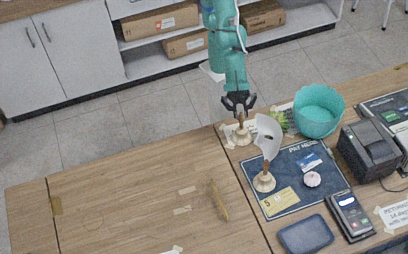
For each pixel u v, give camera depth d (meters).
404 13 3.592
